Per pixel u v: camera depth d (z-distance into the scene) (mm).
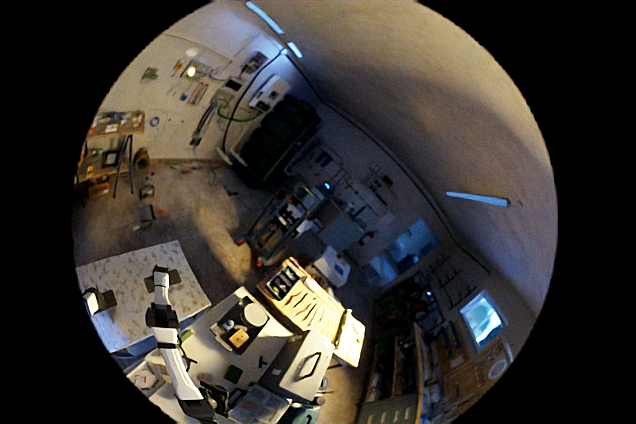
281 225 1920
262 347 605
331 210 3921
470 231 1910
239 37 749
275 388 374
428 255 3387
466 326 1152
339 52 998
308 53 1344
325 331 886
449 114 739
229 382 341
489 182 785
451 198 2007
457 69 272
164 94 759
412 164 2691
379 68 911
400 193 3306
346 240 3401
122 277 253
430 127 1174
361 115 2691
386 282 4753
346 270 2098
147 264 412
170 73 571
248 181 2928
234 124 2246
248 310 658
